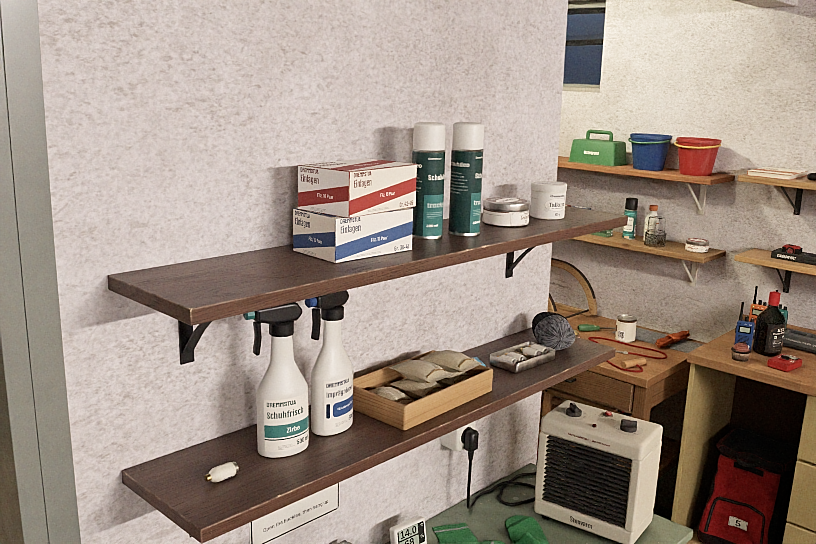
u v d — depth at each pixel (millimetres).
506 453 1935
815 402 2538
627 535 1632
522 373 1606
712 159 2986
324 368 1281
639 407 2876
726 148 3074
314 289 1093
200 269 1144
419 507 1722
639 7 3230
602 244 3286
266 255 1242
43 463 1080
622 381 2899
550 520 1754
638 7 3233
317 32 1290
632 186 3380
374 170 1209
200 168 1180
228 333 1272
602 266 3542
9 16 945
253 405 1336
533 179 1806
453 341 1701
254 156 1246
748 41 2951
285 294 1058
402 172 1262
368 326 1503
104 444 1147
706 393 2968
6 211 984
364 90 1387
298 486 1143
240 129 1218
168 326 1190
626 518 1627
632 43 3277
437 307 1641
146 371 1176
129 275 1100
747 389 3150
